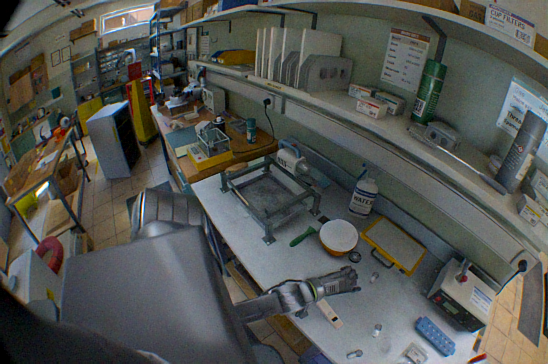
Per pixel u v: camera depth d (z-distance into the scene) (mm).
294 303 443
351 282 521
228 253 1611
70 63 1773
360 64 715
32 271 357
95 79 2556
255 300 435
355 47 693
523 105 341
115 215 1653
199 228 171
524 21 145
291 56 667
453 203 614
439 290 548
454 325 516
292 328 936
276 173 1049
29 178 723
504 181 338
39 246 719
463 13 287
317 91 662
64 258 844
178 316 111
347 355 456
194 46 1729
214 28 1375
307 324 533
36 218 1207
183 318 111
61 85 1942
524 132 268
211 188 914
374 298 610
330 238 675
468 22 243
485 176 358
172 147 1122
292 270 667
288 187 979
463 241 653
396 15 425
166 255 144
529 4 158
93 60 2306
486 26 218
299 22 813
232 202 866
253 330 1182
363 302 598
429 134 469
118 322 91
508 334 1025
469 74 444
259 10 734
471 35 295
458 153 456
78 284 97
